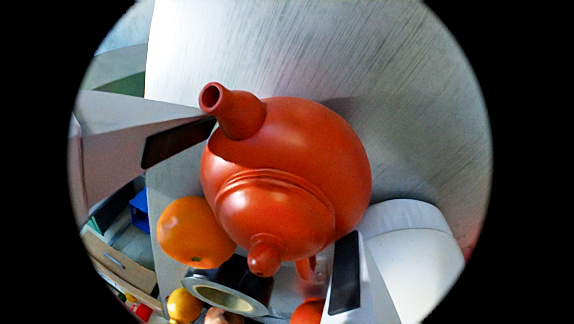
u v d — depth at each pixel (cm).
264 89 10.2
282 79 9.7
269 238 6.0
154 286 84.3
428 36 7.1
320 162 5.9
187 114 6.0
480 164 9.8
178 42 9.5
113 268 79.5
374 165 11.5
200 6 8.3
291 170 6.0
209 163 7.1
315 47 8.5
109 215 123.3
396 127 9.9
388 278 8.6
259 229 6.0
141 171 5.5
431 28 6.9
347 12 7.4
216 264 14.8
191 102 11.5
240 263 21.0
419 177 11.3
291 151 5.9
